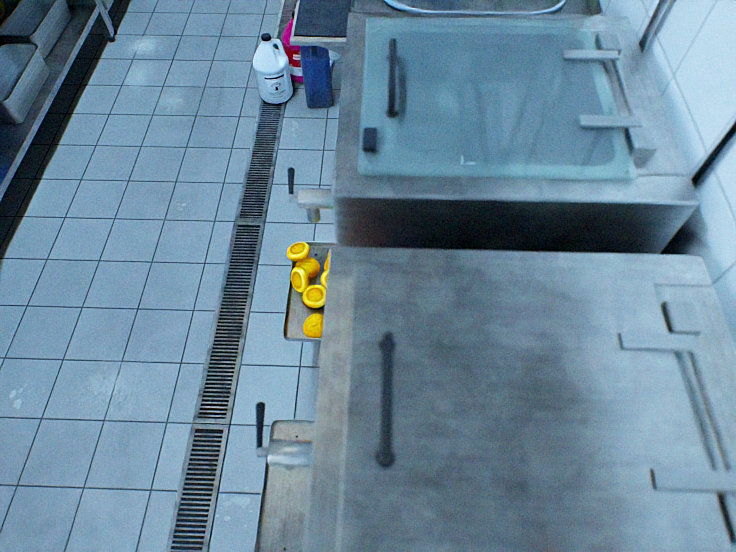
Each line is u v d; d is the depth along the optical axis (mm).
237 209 2084
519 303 749
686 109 930
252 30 2718
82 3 2546
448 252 814
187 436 1617
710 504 608
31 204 2109
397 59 976
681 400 673
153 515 1499
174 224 2052
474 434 652
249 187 2148
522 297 755
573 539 589
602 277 772
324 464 648
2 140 2019
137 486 1541
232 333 1801
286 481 1295
